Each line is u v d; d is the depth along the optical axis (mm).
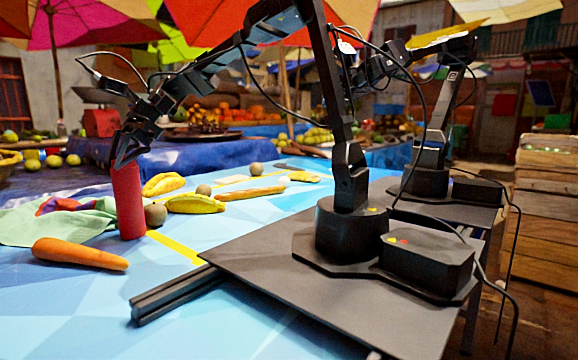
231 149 1652
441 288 381
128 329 380
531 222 1780
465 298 384
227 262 477
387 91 9294
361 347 355
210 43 3244
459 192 802
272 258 491
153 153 1311
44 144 2594
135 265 535
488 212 730
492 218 689
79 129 4885
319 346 356
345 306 373
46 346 351
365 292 402
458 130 6728
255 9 474
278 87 4908
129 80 5198
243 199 938
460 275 379
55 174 1348
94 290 460
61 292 454
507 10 4378
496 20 4878
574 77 6497
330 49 489
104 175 1340
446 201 789
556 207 1697
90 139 1708
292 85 11377
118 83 572
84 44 4174
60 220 671
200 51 5600
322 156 2055
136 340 362
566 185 1637
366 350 351
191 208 796
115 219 699
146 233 673
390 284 420
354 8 2829
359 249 468
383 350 305
